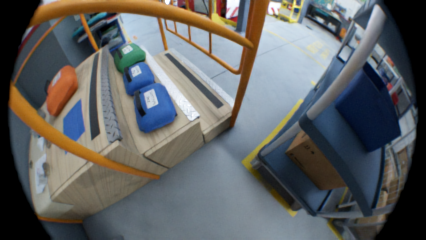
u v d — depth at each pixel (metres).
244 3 1.293
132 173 0.412
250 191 0.658
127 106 0.564
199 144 0.745
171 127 0.510
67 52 0.517
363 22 0.122
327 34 2.900
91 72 0.486
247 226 0.534
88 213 0.384
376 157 0.173
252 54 0.387
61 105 0.334
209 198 0.640
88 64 0.548
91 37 0.532
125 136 0.405
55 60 0.412
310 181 0.469
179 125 0.515
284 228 0.493
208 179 0.702
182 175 0.710
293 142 0.554
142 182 0.601
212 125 0.710
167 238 0.476
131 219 0.512
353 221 0.230
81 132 0.298
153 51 1.437
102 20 0.683
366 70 0.268
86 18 1.053
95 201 0.372
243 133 0.863
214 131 0.752
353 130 0.247
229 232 0.518
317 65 1.412
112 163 0.301
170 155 0.585
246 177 0.706
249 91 1.064
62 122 0.312
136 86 0.565
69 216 0.224
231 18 2.397
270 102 1.007
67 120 0.319
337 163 0.199
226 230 0.526
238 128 0.883
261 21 0.283
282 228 0.496
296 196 0.435
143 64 0.645
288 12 3.685
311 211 0.366
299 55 1.494
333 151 0.204
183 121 0.525
